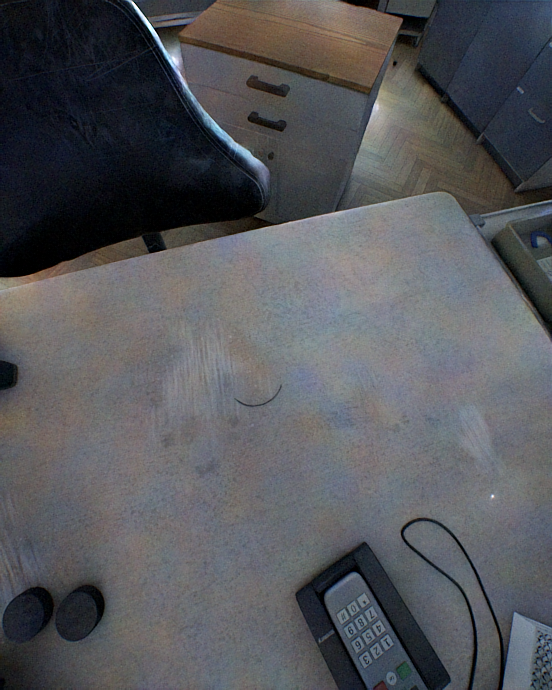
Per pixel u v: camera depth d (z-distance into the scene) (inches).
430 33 79.94
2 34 11.34
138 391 13.81
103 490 12.26
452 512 12.71
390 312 16.07
